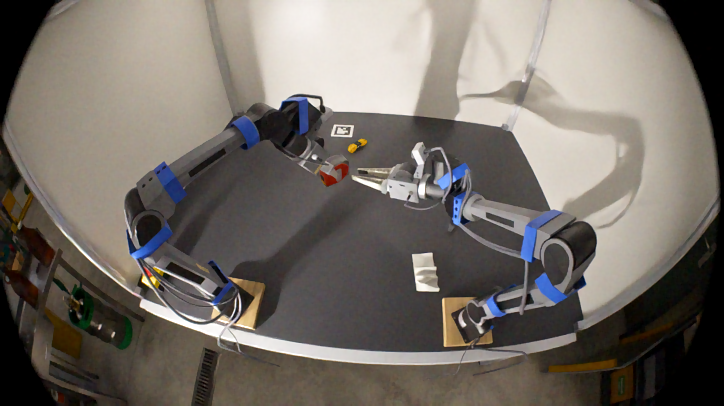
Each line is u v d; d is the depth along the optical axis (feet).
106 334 3.074
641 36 0.797
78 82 1.083
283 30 3.133
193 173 1.164
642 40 0.808
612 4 0.992
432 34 3.035
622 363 1.661
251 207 2.882
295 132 1.608
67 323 3.144
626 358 1.778
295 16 2.967
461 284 2.271
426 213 2.821
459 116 4.017
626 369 2.256
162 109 2.440
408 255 2.491
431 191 1.929
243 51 3.375
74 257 4.879
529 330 1.900
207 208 2.871
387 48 3.288
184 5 2.197
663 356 1.406
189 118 3.020
